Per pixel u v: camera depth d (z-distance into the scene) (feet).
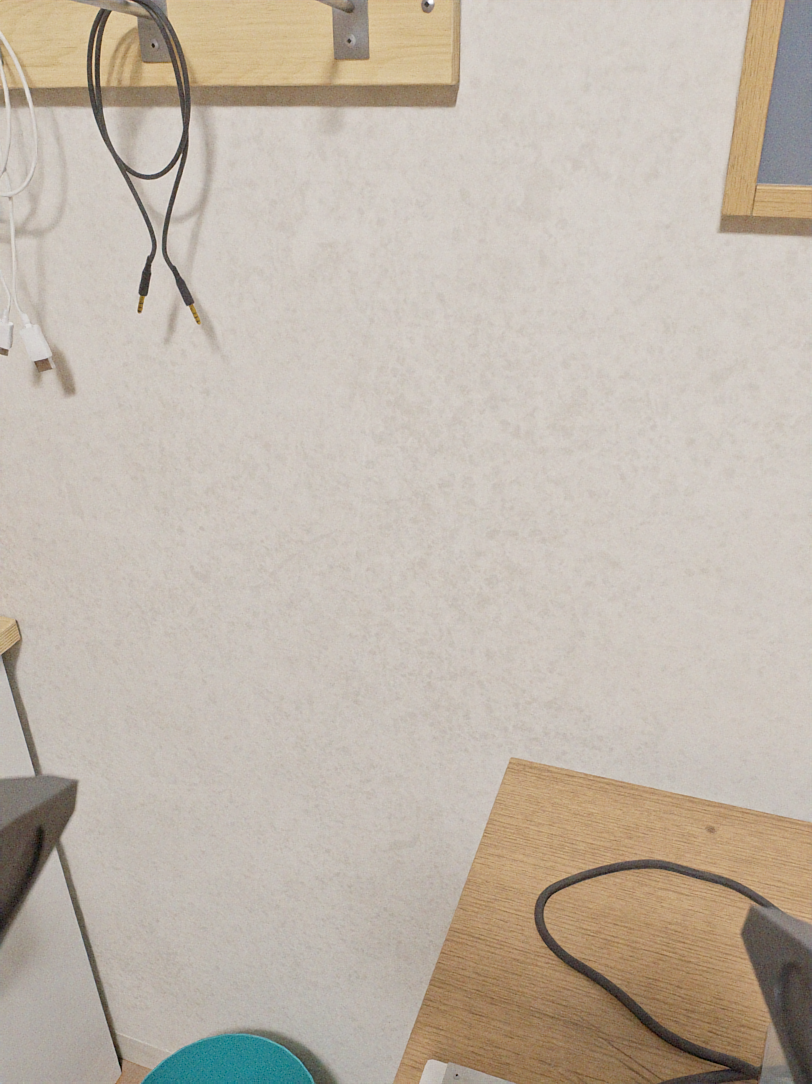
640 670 2.190
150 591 2.619
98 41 1.736
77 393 2.368
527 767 2.233
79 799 3.228
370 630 2.413
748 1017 1.644
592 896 1.888
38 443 2.495
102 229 2.114
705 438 1.873
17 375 2.407
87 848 3.360
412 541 2.235
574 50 1.622
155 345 2.217
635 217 1.719
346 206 1.896
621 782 2.183
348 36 1.666
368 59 1.683
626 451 1.943
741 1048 1.592
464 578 2.235
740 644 2.068
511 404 1.981
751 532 1.935
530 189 1.759
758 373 1.777
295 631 2.503
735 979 1.713
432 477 2.132
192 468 2.357
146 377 2.270
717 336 1.771
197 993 3.587
